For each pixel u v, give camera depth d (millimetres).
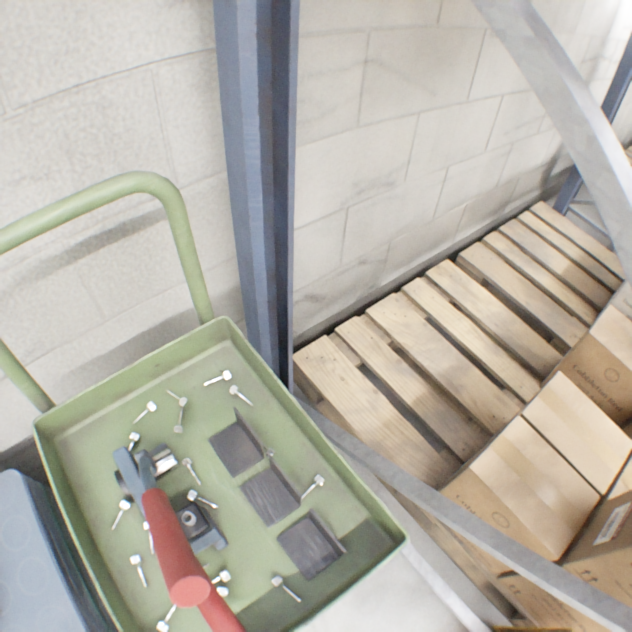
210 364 566
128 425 500
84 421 495
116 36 455
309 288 1232
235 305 1059
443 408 1214
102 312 782
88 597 557
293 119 551
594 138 210
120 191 377
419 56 836
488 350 1357
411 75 867
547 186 2083
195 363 565
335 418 1312
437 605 977
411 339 1370
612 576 537
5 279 585
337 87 770
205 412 520
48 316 695
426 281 1574
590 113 211
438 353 1340
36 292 644
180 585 213
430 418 1192
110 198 374
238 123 519
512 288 1551
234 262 947
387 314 1432
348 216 1109
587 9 1094
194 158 688
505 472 770
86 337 794
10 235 325
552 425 838
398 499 1156
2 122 431
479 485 778
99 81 489
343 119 845
